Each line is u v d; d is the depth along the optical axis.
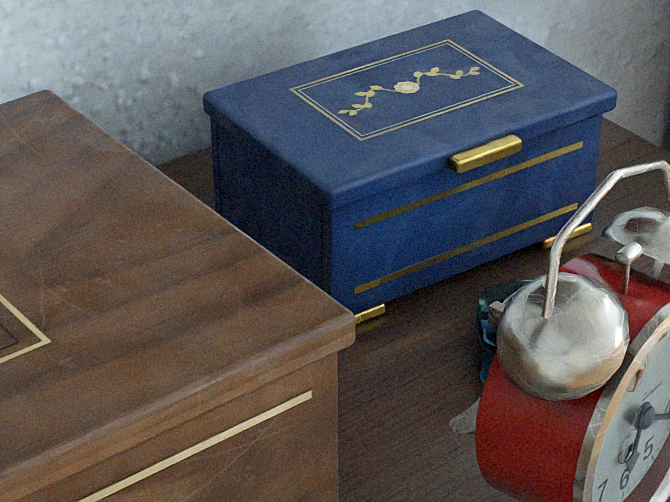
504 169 0.764
